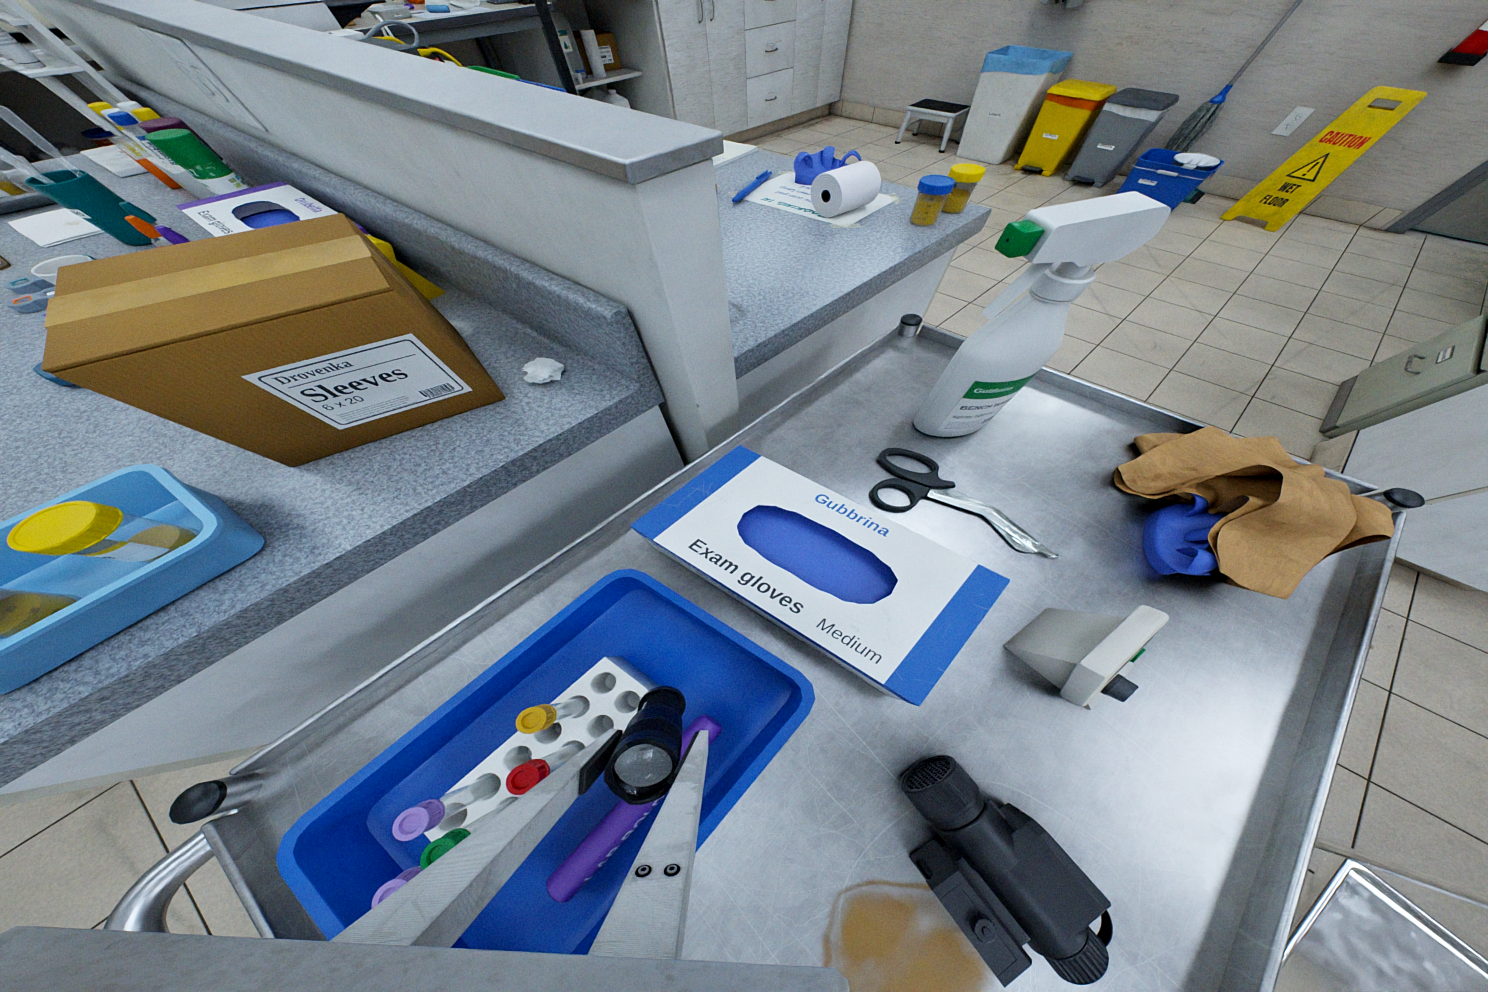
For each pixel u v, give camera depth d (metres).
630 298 0.325
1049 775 0.269
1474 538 0.978
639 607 0.328
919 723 0.285
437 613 0.451
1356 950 0.627
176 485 0.299
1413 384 1.305
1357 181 2.240
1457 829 0.881
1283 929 0.218
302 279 0.285
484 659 0.309
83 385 0.248
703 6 2.240
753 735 0.277
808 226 0.599
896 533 0.295
